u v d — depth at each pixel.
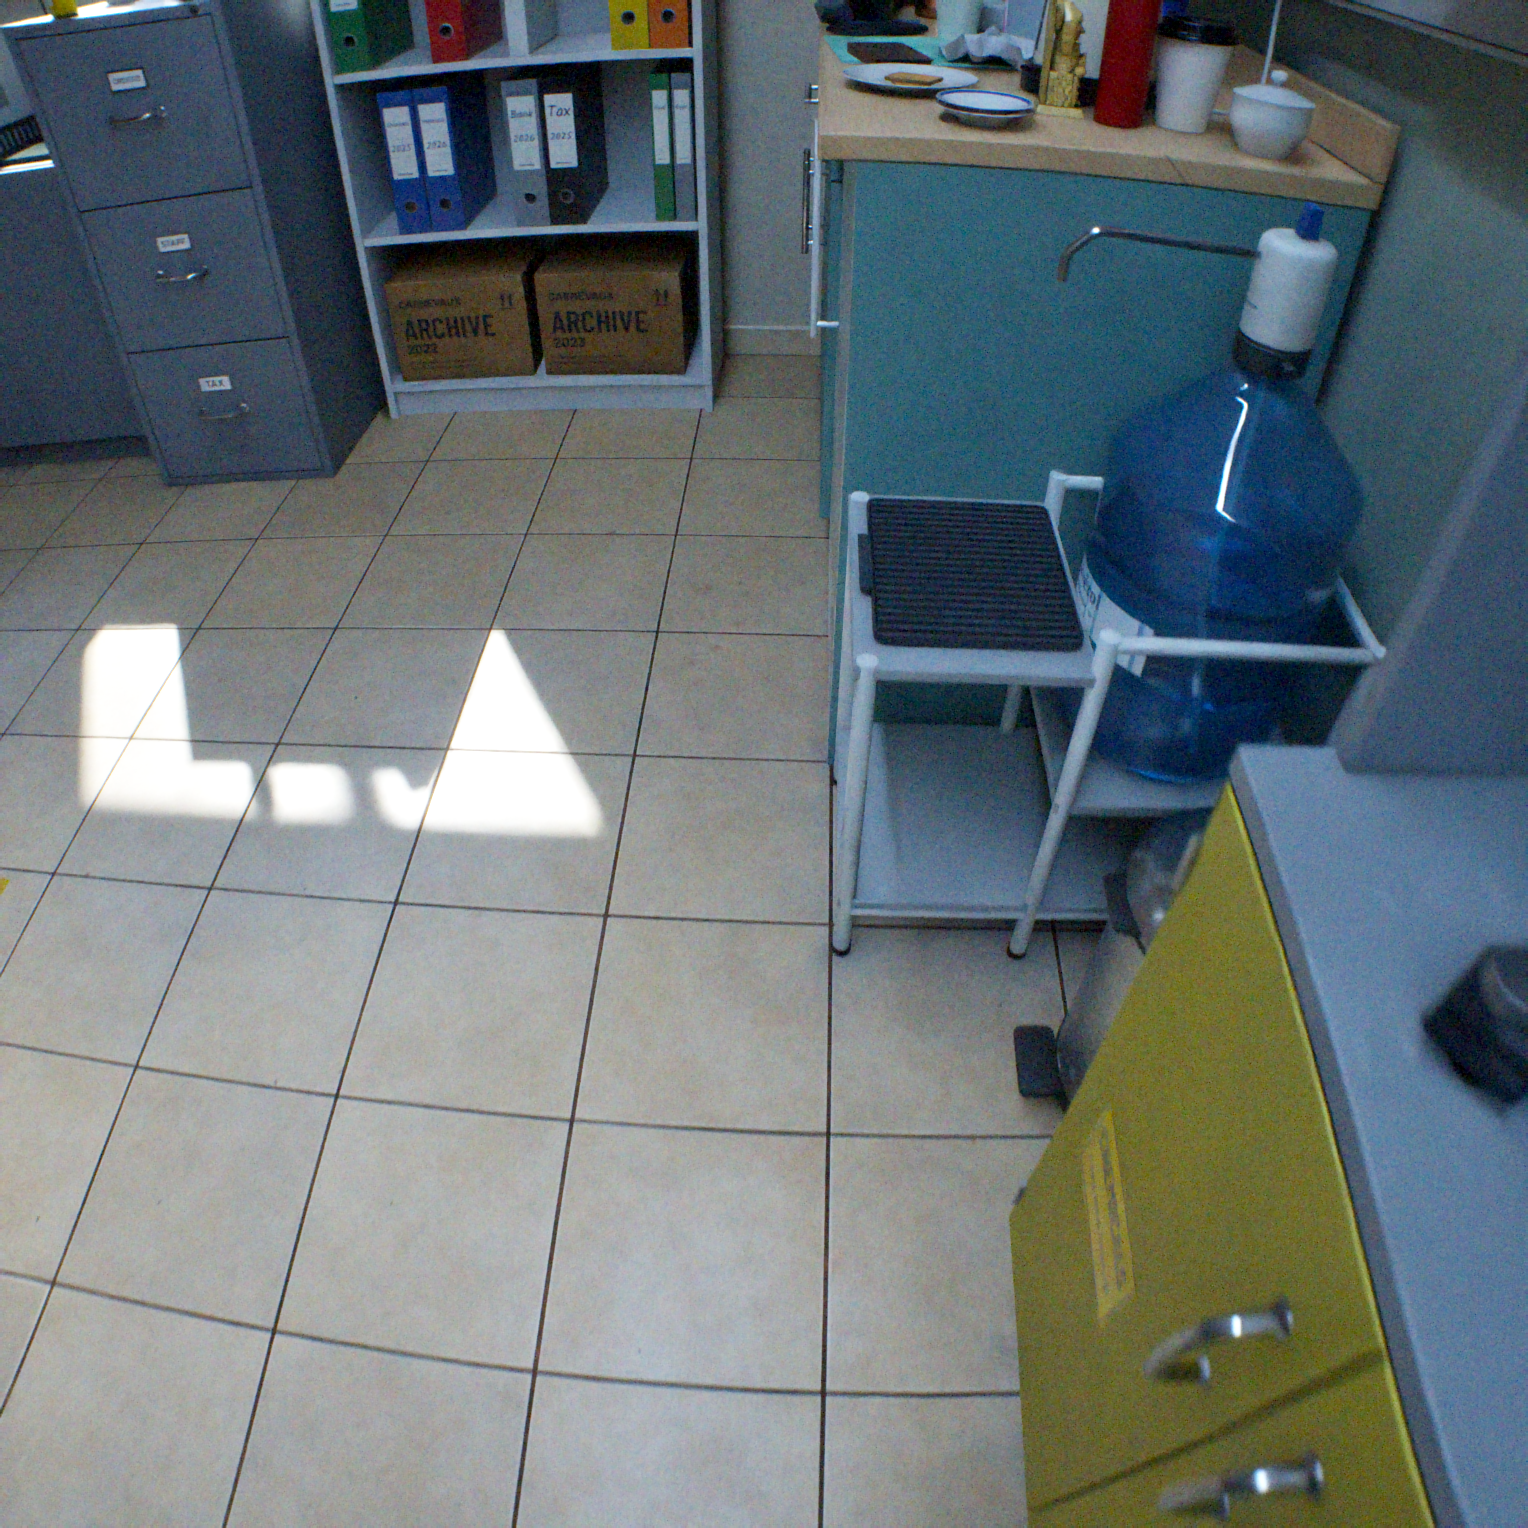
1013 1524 0.861
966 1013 1.283
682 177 2.001
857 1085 1.216
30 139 1.952
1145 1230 0.624
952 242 1.020
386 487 2.180
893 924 1.381
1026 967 1.329
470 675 1.738
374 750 1.615
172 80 1.586
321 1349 0.977
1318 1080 0.425
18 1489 0.849
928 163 0.961
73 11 1.528
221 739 1.636
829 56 1.291
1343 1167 0.395
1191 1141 0.565
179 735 1.643
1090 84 1.075
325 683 1.730
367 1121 1.174
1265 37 1.189
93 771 1.584
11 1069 1.191
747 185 2.295
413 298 2.207
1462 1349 0.316
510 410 2.415
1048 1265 0.854
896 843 1.328
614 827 1.502
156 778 1.573
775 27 2.026
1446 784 0.517
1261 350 0.868
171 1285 1.012
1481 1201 0.355
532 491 2.147
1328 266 0.800
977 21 1.380
